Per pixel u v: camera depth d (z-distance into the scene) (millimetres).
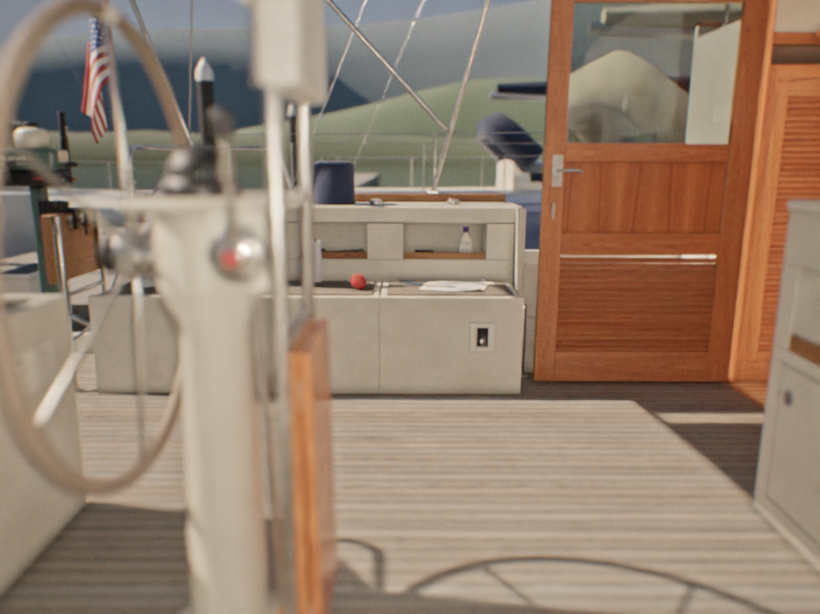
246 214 1151
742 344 3320
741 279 3220
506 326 3062
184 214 1241
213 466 1377
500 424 2773
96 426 2737
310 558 1341
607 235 3134
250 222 1153
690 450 2535
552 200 3099
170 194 1274
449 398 3073
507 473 2340
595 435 2667
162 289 1304
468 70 3499
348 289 3213
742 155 3058
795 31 3123
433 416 2856
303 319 1425
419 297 3035
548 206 3105
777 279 3266
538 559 1838
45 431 1881
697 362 3267
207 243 1253
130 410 2912
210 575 1426
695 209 3119
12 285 3966
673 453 2508
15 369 954
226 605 1439
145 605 1644
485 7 3388
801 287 1906
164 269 1285
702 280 3182
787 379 1948
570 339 3264
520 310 3046
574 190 3100
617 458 2463
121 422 2779
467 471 2354
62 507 1977
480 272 3474
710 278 3189
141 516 2051
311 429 1282
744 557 1855
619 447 2557
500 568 1797
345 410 2920
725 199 3100
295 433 1284
